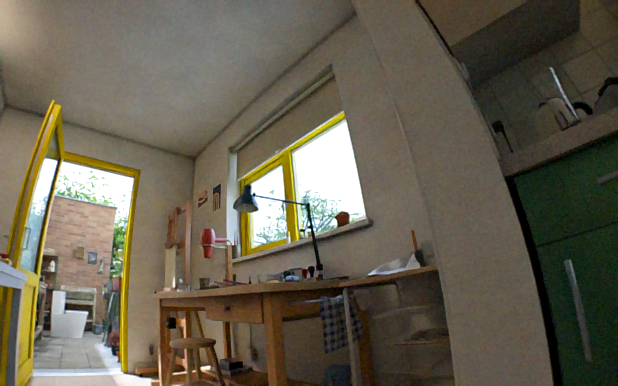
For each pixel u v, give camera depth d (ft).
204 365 7.403
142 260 8.412
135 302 7.736
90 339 12.229
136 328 7.429
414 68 1.915
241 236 8.188
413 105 1.875
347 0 5.391
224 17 5.593
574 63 2.364
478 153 1.460
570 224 1.163
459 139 1.569
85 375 5.878
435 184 1.645
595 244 1.034
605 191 1.036
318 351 4.560
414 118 1.852
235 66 7.027
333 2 5.436
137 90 7.315
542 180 1.334
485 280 1.282
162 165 10.159
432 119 1.740
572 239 1.139
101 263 17.312
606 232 0.999
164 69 6.770
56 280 15.243
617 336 0.832
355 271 4.428
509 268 1.198
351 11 5.663
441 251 1.522
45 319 13.373
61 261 15.920
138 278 8.099
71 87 6.664
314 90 6.644
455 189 1.536
